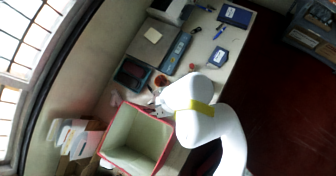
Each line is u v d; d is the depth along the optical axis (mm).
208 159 1454
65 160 802
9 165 526
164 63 942
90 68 841
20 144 567
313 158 1403
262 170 1475
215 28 992
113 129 696
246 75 1711
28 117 593
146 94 961
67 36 647
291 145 1482
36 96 609
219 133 309
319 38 1325
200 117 289
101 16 744
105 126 918
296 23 1301
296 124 1520
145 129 873
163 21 997
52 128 687
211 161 1435
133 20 989
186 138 284
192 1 982
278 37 1654
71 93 784
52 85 650
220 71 928
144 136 874
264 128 1566
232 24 967
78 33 650
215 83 917
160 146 852
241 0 1925
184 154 855
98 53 848
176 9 900
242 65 1742
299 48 1588
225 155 349
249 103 1643
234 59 932
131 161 720
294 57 1673
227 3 1022
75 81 778
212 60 933
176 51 953
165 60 942
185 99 299
